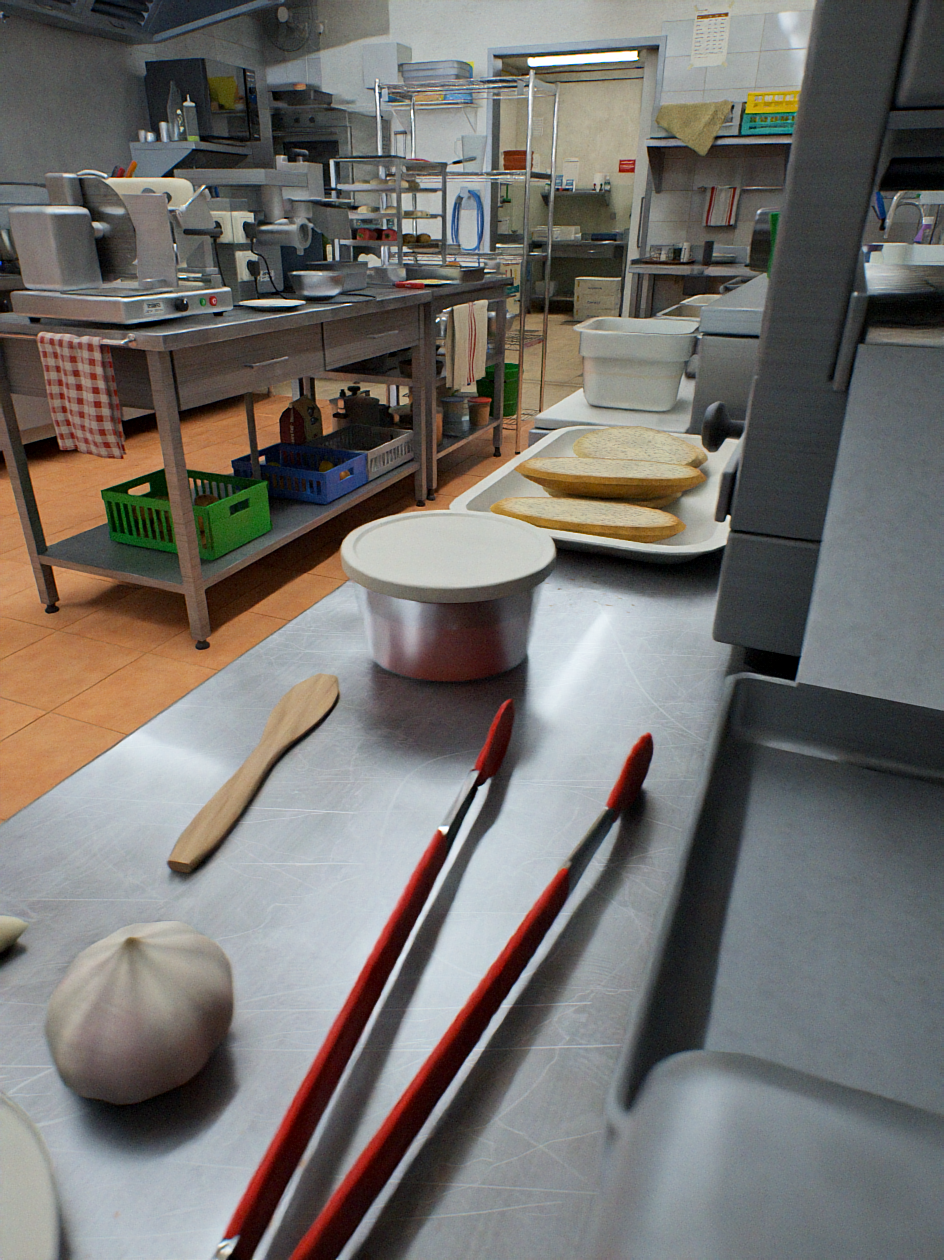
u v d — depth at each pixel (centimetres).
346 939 28.6
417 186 380.1
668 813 34.8
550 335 877.3
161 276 213.0
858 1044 17.5
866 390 30.3
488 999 24.1
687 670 45.9
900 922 20.6
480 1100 23.5
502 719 37.4
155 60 514.3
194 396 213.3
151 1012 22.3
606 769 37.6
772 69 486.9
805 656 25.4
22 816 34.3
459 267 366.1
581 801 35.5
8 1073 24.1
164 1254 20.0
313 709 41.2
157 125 507.7
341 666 46.0
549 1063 24.5
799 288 36.1
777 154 502.7
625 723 41.0
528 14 525.1
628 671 45.7
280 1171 19.9
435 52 555.7
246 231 255.8
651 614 52.4
